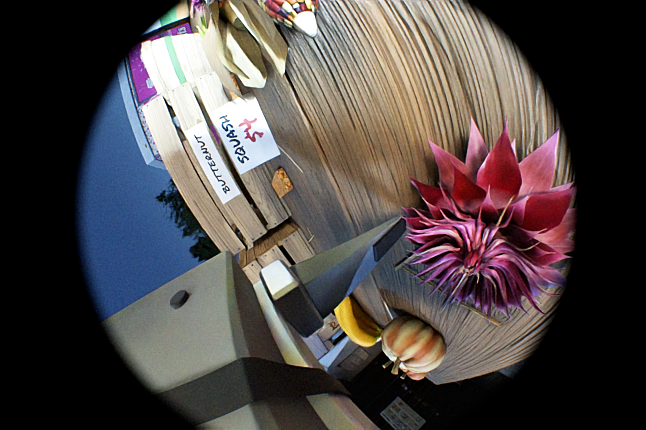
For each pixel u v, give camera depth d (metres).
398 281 0.151
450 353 0.128
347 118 0.088
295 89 0.108
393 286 0.168
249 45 0.091
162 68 0.186
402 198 0.091
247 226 0.356
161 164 1.775
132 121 1.103
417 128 0.058
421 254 0.064
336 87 0.078
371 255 0.069
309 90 0.097
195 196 0.279
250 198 0.384
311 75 0.085
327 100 0.091
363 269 0.067
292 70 0.094
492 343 0.062
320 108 0.101
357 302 0.427
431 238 0.061
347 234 0.194
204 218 0.297
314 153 0.147
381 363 4.717
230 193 0.322
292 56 0.084
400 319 0.165
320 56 0.069
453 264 0.055
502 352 0.053
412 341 0.127
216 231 0.316
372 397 2.093
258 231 0.373
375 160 0.092
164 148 0.219
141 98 1.083
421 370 0.109
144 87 1.052
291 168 0.224
